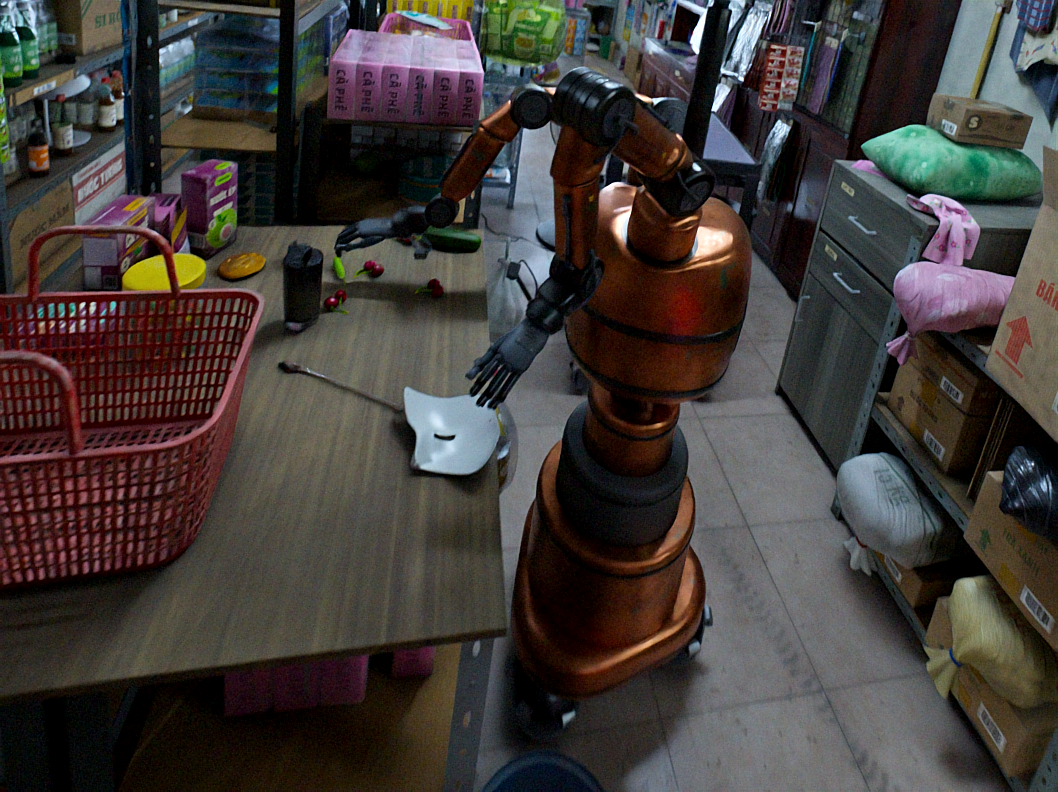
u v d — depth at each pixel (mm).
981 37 2786
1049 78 2402
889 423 1914
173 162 3632
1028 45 2427
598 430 1401
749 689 1585
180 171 3746
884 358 1955
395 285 1360
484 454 949
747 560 1915
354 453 942
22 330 1022
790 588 1852
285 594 744
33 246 835
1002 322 1509
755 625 1736
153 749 834
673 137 1032
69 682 636
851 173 2296
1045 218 1424
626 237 1216
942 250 1949
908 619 1781
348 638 710
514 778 1197
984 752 1534
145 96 1423
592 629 1383
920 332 1859
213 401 956
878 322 2094
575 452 1427
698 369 1247
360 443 960
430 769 857
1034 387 1398
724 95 4177
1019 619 1477
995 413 1710
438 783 845
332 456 931
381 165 1924
